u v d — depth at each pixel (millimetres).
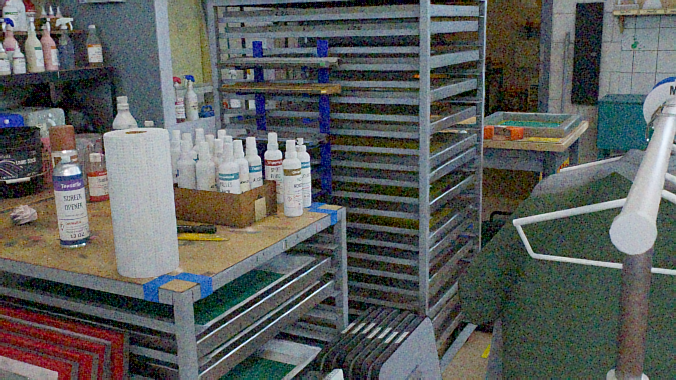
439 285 2773
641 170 627
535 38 9544
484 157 3052
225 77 5475
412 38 5364
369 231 2447
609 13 4756
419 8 2180
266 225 1698
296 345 1944
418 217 2320
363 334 1880
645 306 563
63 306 1483
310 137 2354
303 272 1740
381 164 2340
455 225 2687
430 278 2394
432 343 2018
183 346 1307
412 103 2241
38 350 1366
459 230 2692
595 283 1138
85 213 1567
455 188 2612
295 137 2315
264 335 1580
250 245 1544
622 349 577
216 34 2511
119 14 4193
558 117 3294
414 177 2324
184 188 1737
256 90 2286
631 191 559
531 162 2962
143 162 1308
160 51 4129
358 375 1720
